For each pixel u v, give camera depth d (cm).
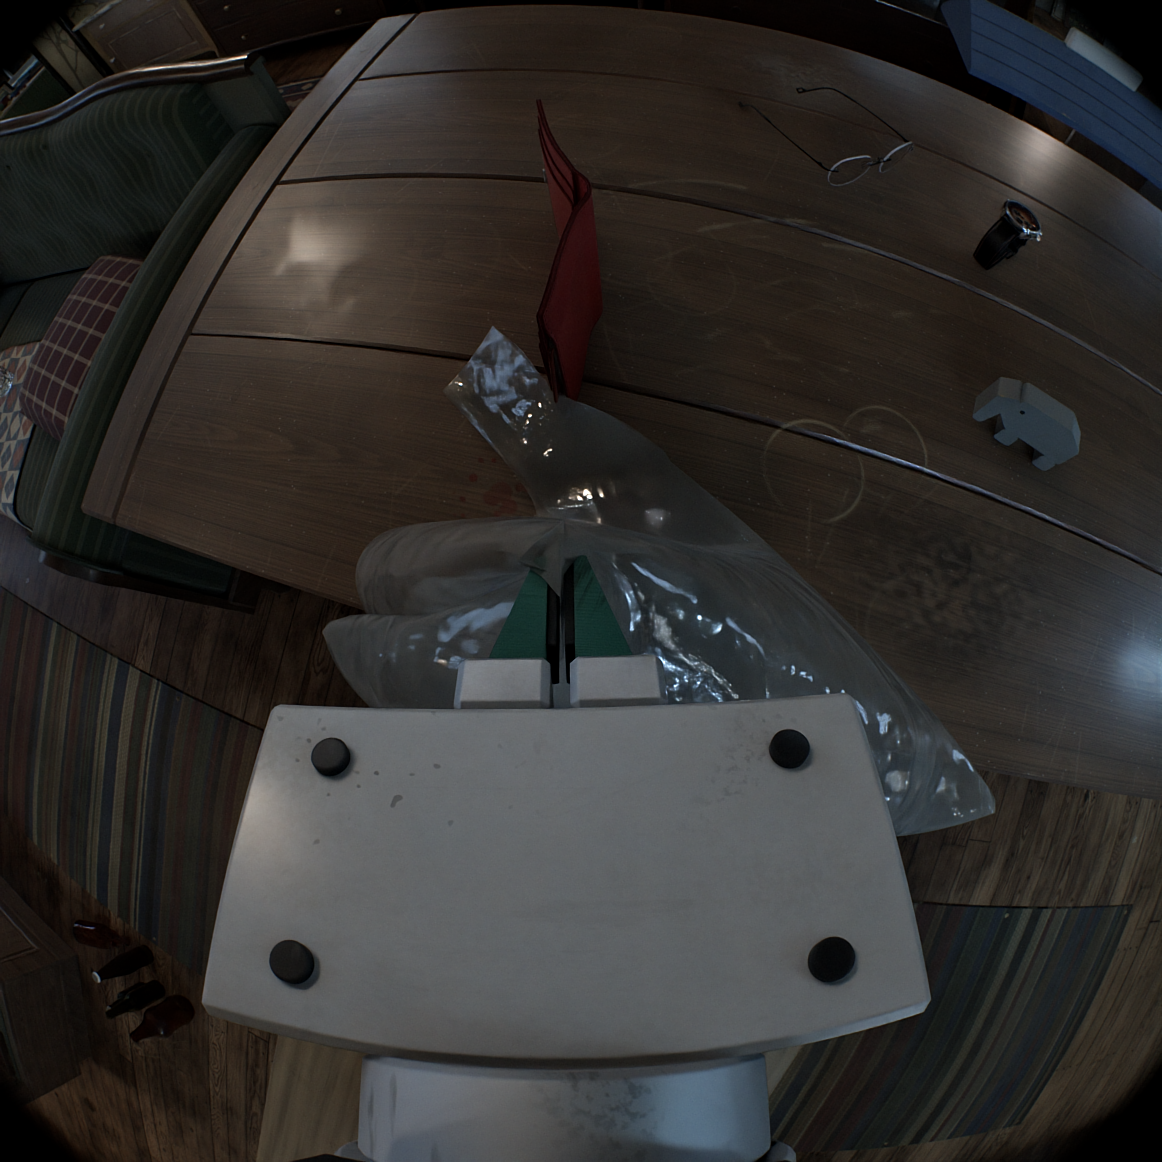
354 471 40.4
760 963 5.9
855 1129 86.6
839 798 7.5
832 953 5.8
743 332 39.2
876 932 6.0
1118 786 30.7
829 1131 87.5
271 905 6.5
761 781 7.8
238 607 96.3
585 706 10.0
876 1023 5.2
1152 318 35.9
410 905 6.6
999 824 97.6
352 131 47.5
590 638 11.3
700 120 43.2
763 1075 5.3
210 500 41.5
